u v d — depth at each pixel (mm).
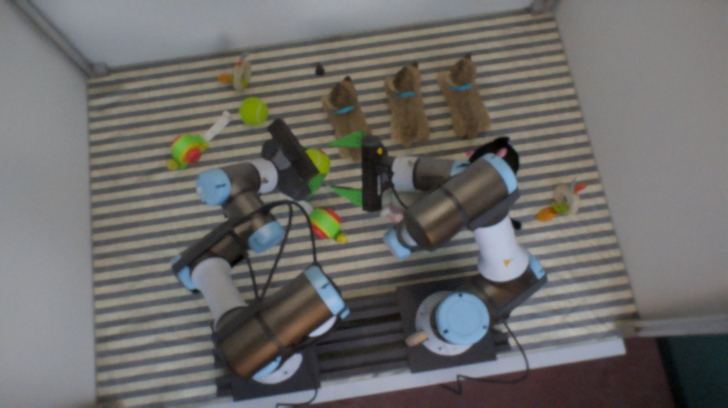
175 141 1254
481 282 981
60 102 1203
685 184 965
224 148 1302
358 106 1298
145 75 1354
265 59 1361
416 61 1353
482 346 1132
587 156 1283
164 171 1289
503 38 1366
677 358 1821
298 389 1116
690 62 904
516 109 1316
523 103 1320
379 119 1315
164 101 1335
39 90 1122
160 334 1193
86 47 1270
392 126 1279
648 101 1037
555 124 1305
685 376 1791
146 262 1234
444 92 1309
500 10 1384
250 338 722
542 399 1899
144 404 1156
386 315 1196
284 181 1027
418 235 827
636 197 1129
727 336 1557
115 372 1174
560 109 1315
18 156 1011
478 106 1259
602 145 1238
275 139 991
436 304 1045
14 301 934
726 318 866
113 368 1176
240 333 727
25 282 974
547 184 1267
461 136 1289
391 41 1368
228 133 1311
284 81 1344
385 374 1165
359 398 1909
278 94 1336
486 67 1346
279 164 1005
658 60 988
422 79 1340
